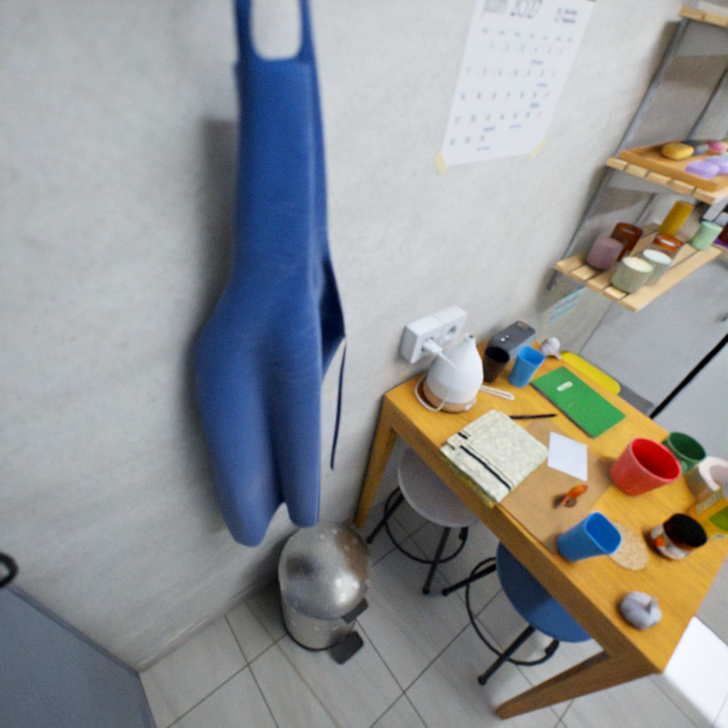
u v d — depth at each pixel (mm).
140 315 496
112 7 319
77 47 320
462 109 616
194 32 361
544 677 1249
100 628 877
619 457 891
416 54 512
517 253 1031
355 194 590
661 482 817
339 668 1207
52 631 668
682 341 1831
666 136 1173
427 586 1359
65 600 742
